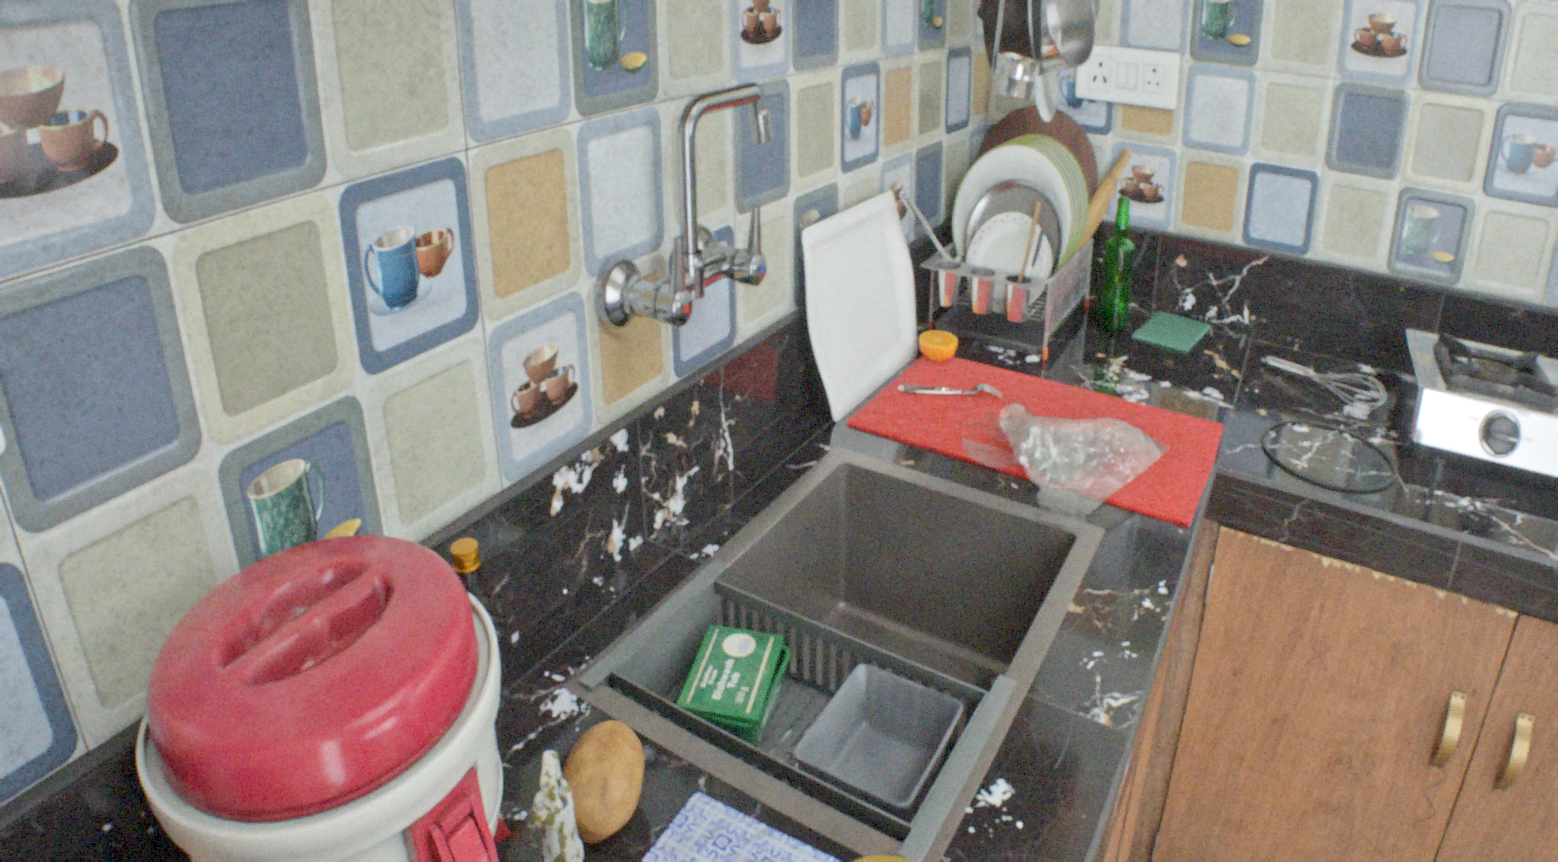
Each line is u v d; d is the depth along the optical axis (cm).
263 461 71.6
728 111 120.4
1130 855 163.2
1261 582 134.6
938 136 182.2
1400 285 162.9
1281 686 136.9
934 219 187.2
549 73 92.2
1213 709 145.0
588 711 90.5
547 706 91.0
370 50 73.7
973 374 161.6
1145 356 169.9
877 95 156.3
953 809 78.8
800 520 127.2
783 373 141.5
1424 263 160.6
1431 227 158.2
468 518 91.9
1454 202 154.6
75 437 58.0
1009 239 175.0
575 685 93.6
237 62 63.8
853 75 147.8
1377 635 125.9
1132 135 187.4
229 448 68.7
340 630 61.5
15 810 56.3
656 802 80.3
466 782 58.5
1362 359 168.7
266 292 69.5
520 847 75.4
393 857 55.4
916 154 174.3
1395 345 166.4
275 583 63.5
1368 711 129.5
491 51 85.2
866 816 79.4
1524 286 151.2
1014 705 90.0
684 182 105.3
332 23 70.1
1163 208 188.1
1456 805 124.8
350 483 79.7
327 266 74.0
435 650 58.3
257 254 68.3
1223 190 179.7
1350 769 133.5
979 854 74.6
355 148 74.4
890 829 78.2
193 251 63.5
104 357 59.0
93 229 56.9
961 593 130.1
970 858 74.2
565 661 97.1
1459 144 151.5
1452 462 131.2
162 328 62.3
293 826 50.3
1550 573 107.6
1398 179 159.4
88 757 61.1
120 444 60.9
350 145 73.9
